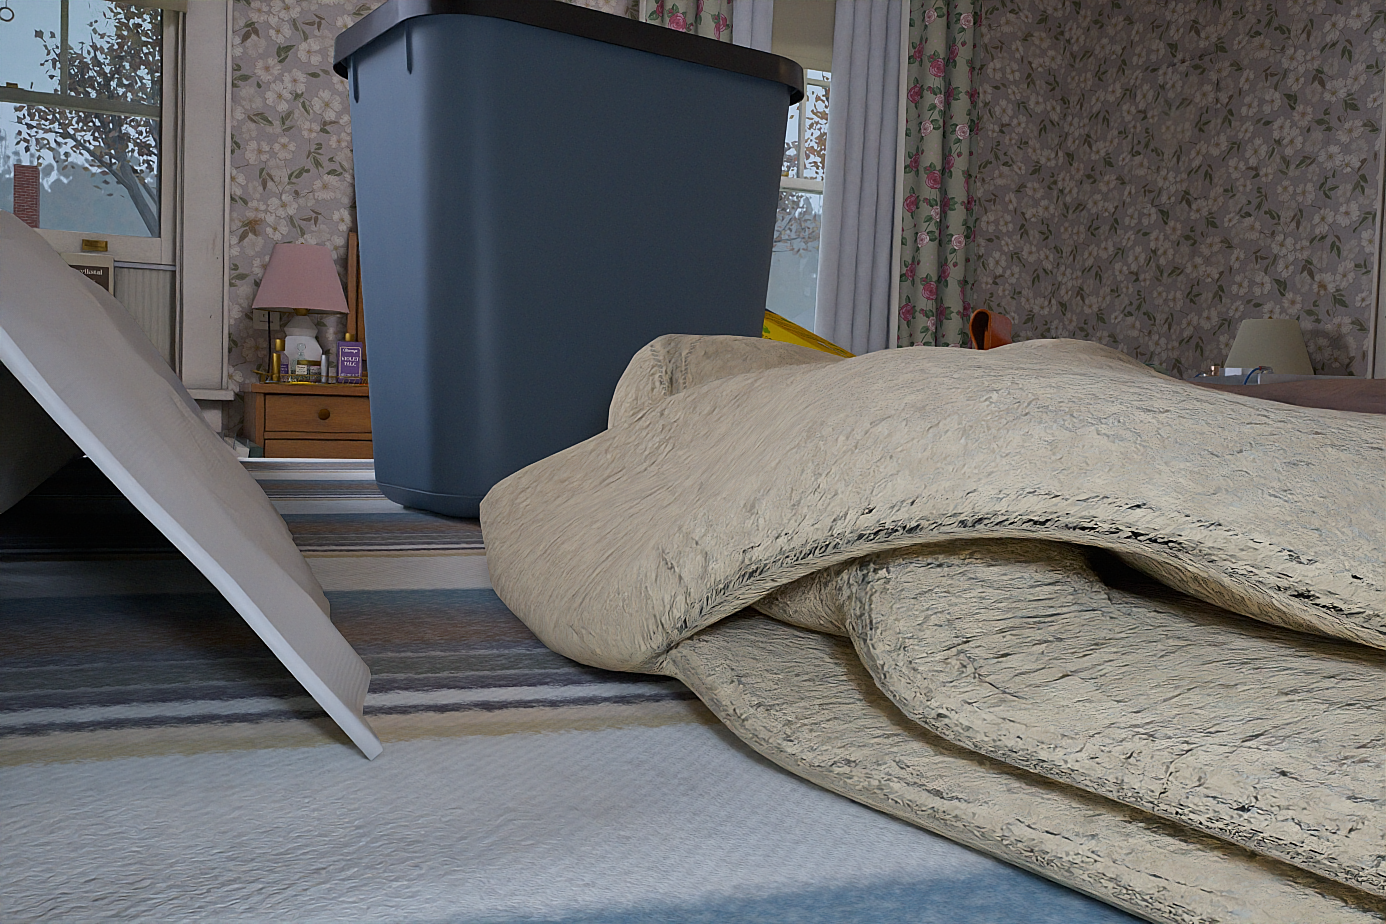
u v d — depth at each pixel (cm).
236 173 330.4
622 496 36.3
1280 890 16.0
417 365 70.9
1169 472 18.8
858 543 21.6
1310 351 345.8
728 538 23.9
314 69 337.0
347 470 114.9
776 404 30.6
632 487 38.2
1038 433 20.6
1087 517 18.7
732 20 363.4
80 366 25.7
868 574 24.0
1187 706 18.2
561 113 69.5
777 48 390.6
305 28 335.5
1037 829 18.7
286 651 23.0
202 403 328.7
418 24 67.4
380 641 35.9
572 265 70.9
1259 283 362.0
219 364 329.7
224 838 19.7
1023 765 18.8
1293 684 18.1
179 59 324.1
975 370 24.2
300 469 114.4
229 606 40.6
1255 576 17.2
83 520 64.4
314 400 296.9
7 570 46.4
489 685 31.0
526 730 26.9
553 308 70.5
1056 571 23.5
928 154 388.6
